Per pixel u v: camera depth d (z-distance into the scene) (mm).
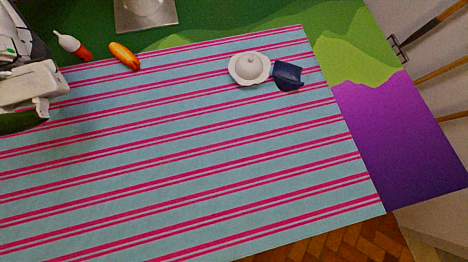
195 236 487
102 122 573
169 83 621
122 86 613
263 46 677
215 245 482
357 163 557
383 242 1165
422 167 560
